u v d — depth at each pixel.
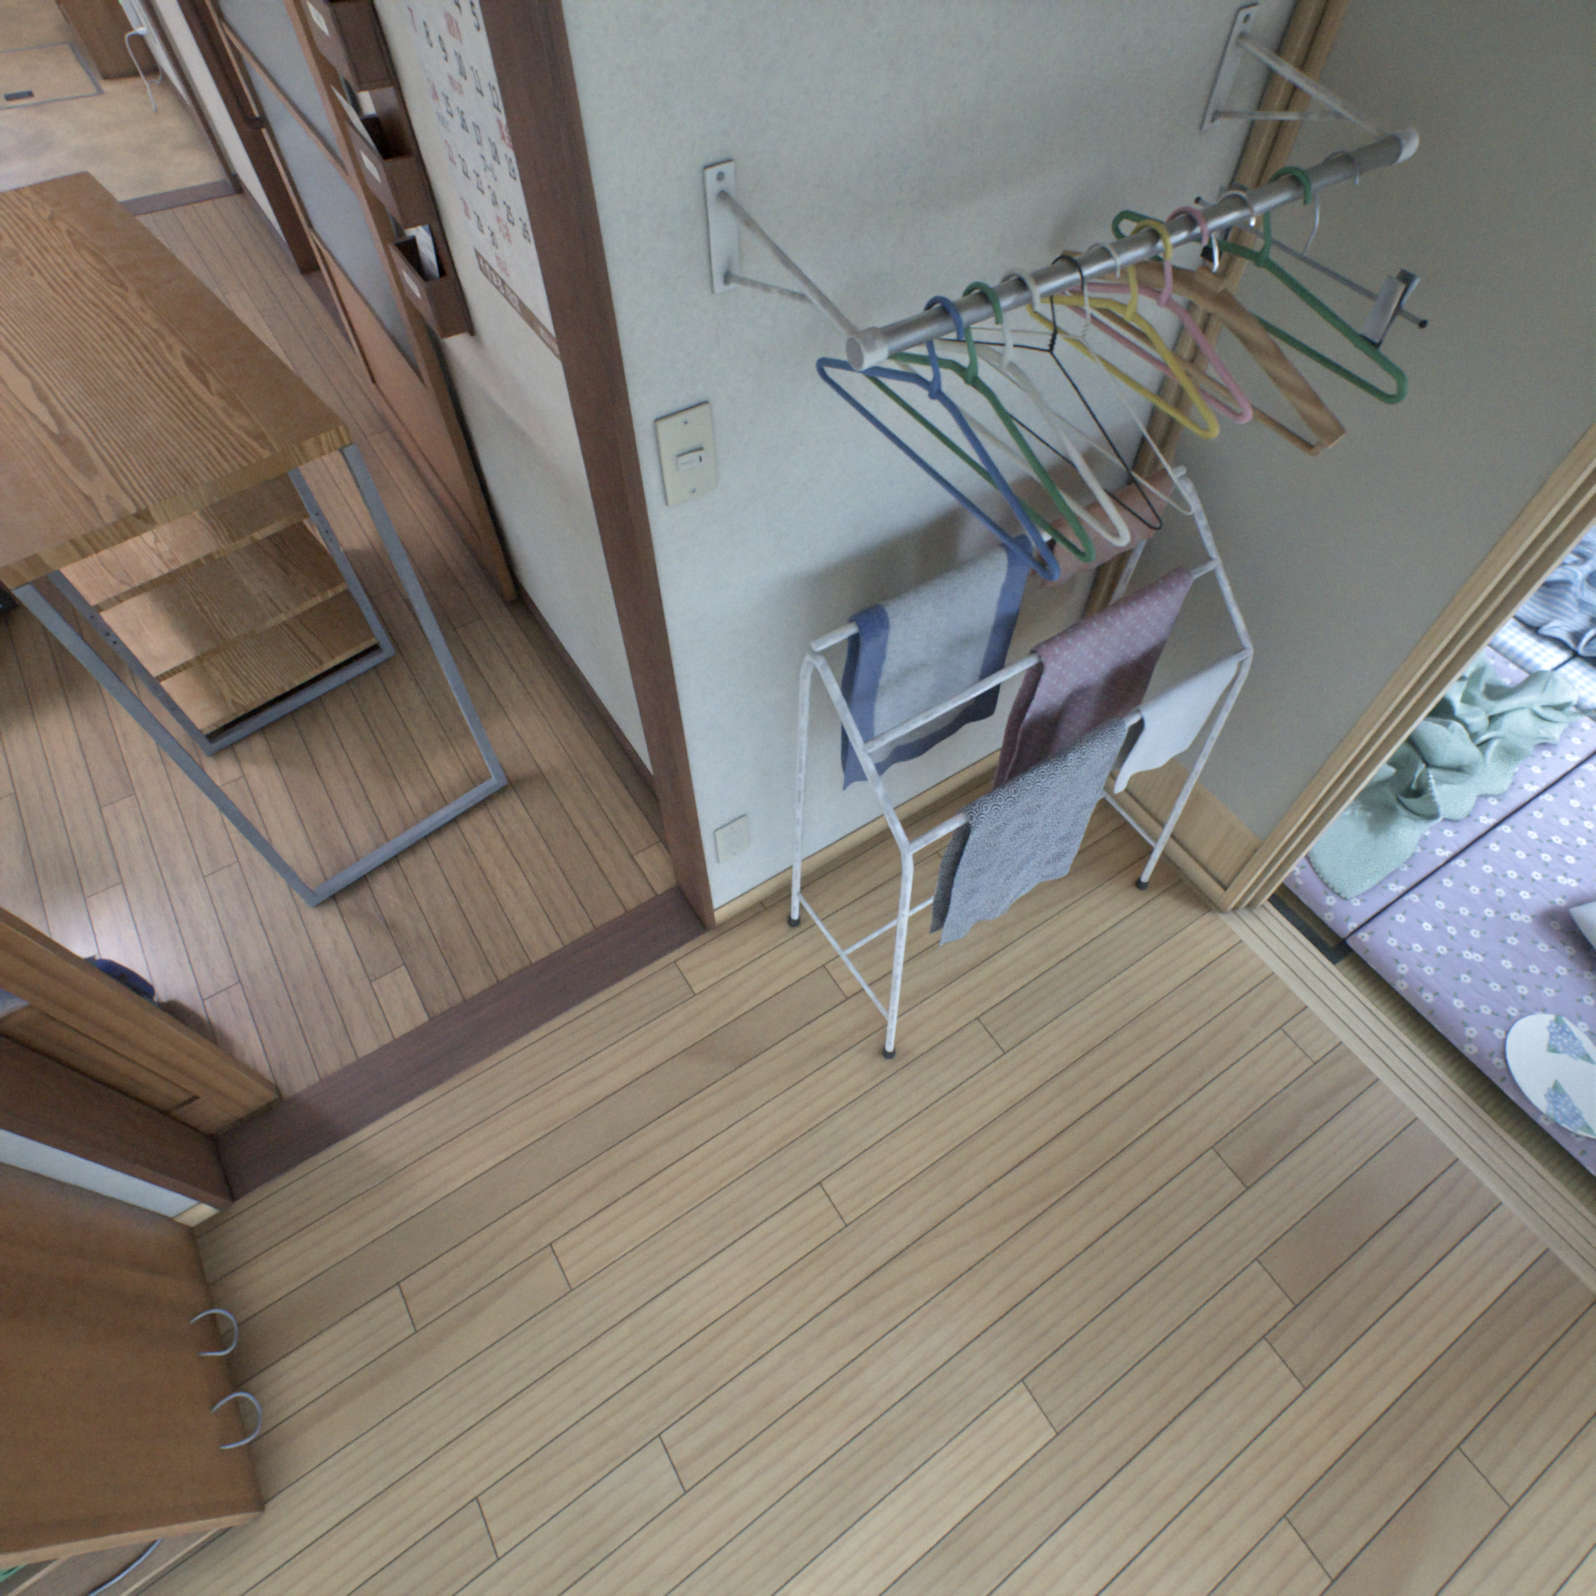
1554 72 1.024
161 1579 1.483
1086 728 1.702
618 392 1.017
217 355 1.571
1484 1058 1.899
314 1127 1.842
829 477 1.304
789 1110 1.875
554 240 0.938
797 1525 1.519
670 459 1.121
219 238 3.676
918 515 1.474
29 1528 1.092
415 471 2.934
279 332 3.339
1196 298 1.070
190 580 2.304
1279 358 1.022
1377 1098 1.904
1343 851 2.127
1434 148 1.137
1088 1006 2.002
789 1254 1.732
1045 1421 1.598
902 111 0.980
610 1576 1.483
